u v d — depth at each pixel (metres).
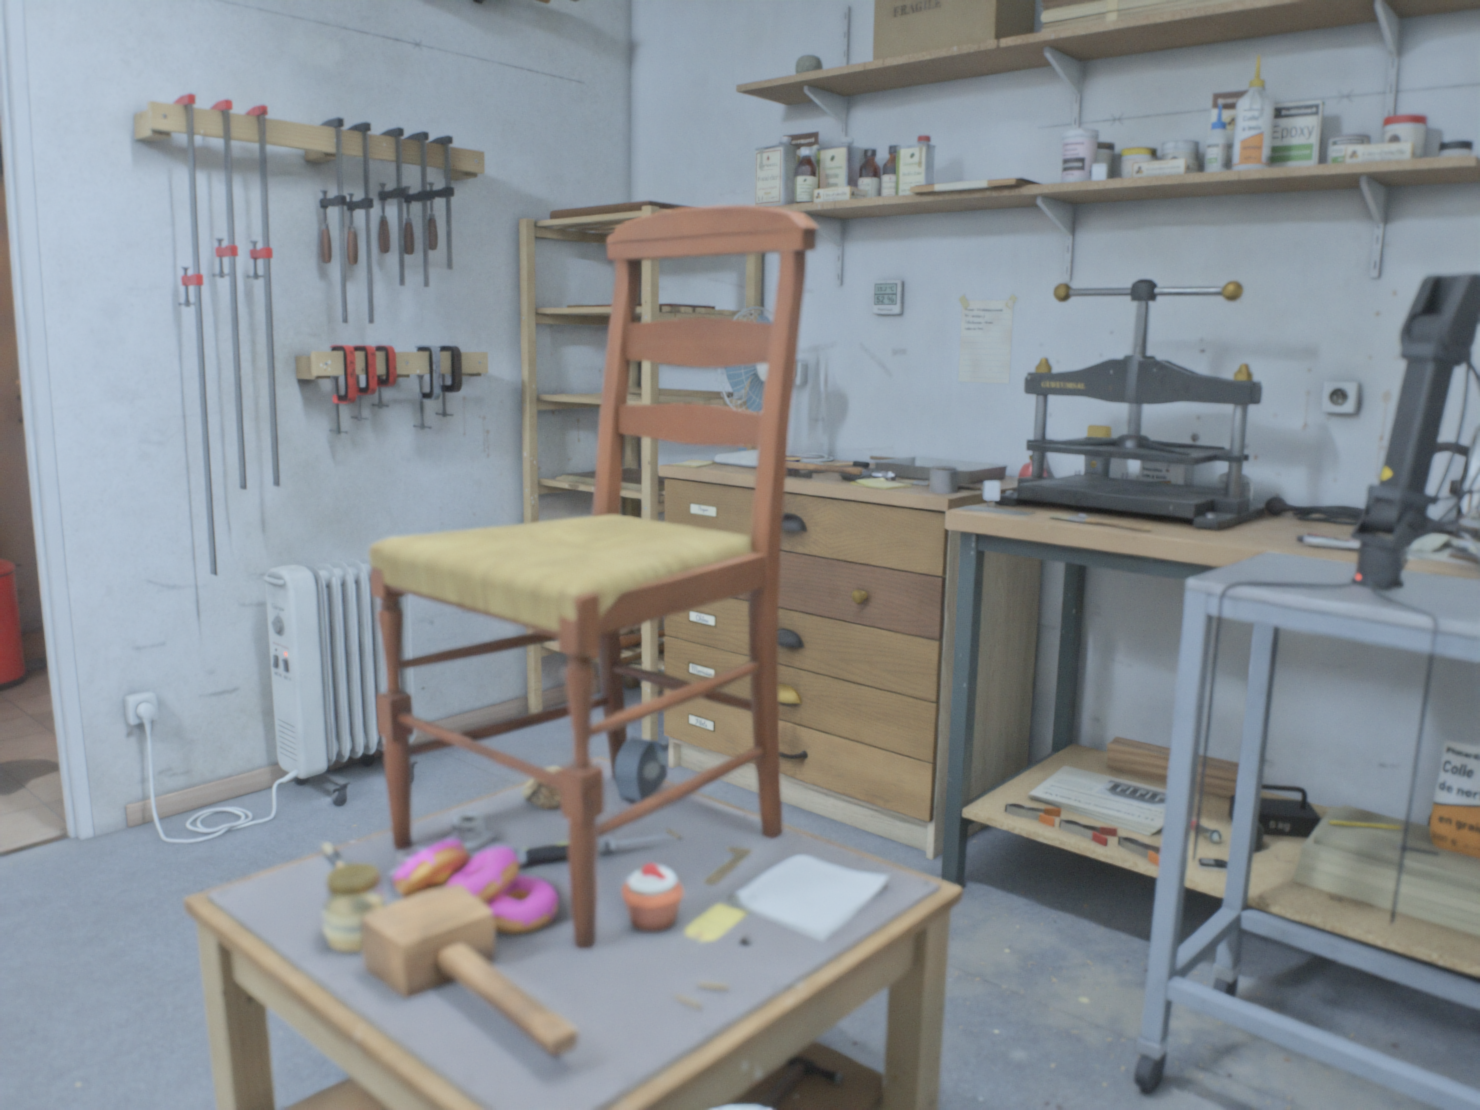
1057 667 2.802
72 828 2.621
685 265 3.540
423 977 1.238
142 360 2.581
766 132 3.263
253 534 2.846
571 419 3.597
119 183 2.487
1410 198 2.218
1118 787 2.500
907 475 2.786
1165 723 2.706
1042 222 2.746
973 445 2.954
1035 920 2.344
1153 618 2.693
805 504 2.706
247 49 2.660
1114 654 2.771
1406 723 2.351
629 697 3.796
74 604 2.538
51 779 2.972
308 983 1.265
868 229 3.079
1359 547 1.616
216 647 2.810
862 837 2.739
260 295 2.774
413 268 3.091
